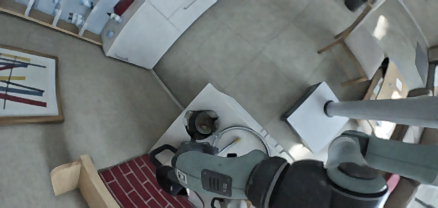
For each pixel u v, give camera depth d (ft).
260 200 0.334
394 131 2.603
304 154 4.174
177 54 5.340
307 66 4.245
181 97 5.226
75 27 2.115
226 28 4.924
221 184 0.449
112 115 2.039
